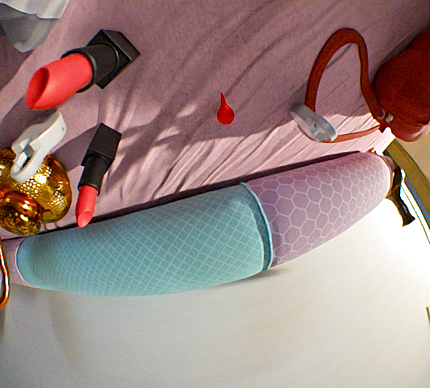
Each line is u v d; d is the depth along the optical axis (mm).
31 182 66
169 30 53
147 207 224
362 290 205
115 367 153
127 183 161
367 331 133
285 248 157
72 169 117
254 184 197
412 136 66
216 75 83
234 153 169
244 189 194
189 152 151
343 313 190
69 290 153
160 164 153
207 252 151
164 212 184
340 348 137
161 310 252
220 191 201
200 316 243
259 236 154
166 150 138
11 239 172
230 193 189
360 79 84
